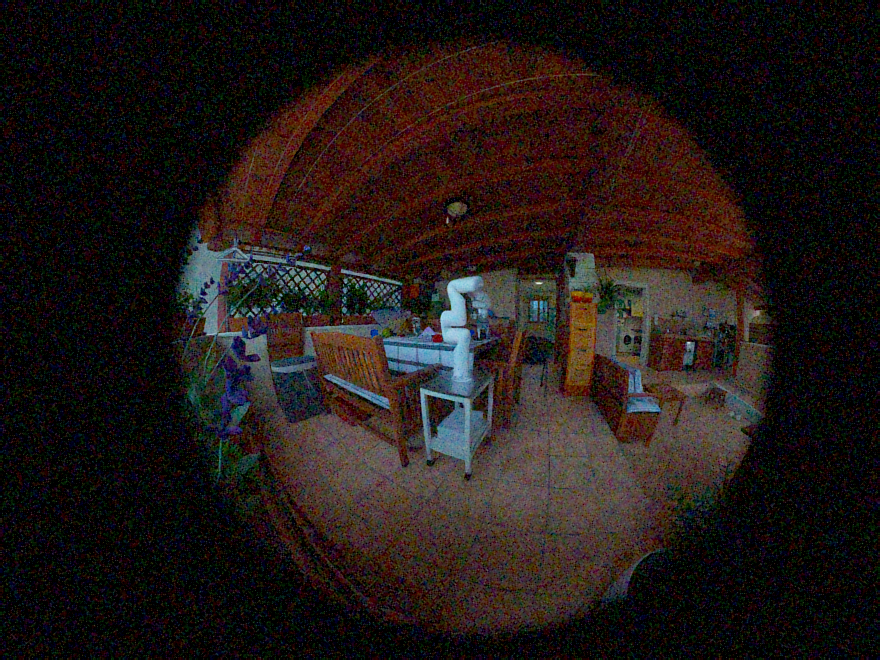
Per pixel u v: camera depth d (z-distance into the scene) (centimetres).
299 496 40.0
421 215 164.7
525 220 186.7
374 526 43.8
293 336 137.2
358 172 76.9
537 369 348.5
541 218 179.1
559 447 111.0
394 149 64.1
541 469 90.9
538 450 111.2
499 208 163.2
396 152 67.1
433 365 128.0
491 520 56.6
